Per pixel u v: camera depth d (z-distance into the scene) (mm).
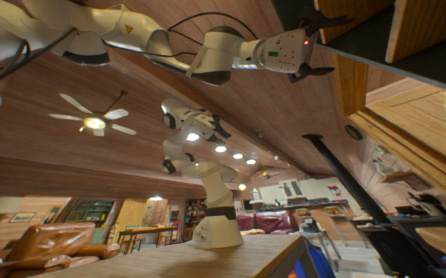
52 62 2301
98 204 4460
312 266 451
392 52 289
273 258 279
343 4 385
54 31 318
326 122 1994
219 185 562
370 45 367
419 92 1142
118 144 4028
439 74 249
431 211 972
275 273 256
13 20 266
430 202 911
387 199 2421
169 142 744
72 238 2126
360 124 1305
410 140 1046
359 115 1351
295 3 551
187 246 467
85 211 4108
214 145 5758
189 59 1458
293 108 1855
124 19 342
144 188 5510
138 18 343
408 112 1119
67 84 2848
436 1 218
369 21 412
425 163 944
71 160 3564
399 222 921
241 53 383
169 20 1100
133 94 2773
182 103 559
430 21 241
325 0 376
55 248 1894
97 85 2785
